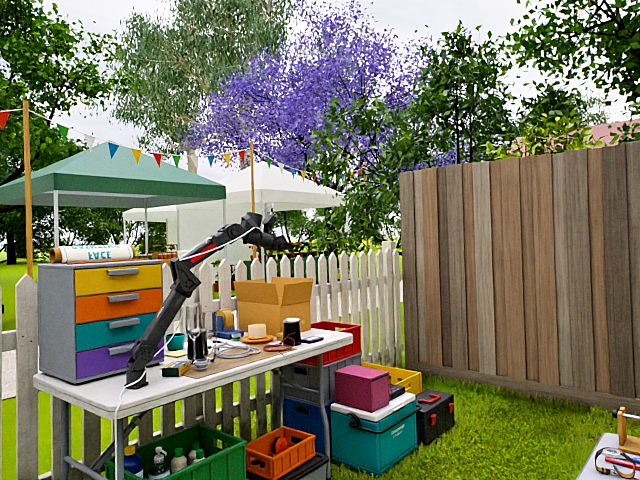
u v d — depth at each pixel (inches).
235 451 69.73
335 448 99.22
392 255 154.13
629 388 118.18
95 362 64.66
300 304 93.65
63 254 67.91
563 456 100.60
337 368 106.16
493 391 136.47
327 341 84.82
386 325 157.82
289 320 84.57
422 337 153.99
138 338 63.20
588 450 102.73
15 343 71.67
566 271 127.05
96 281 65.03
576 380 125.46
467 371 144.01
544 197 129.81
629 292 117.87
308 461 84.70
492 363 139.24
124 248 75.15
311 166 223.49
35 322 73.09
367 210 265.90
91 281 64.52
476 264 141.89
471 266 143.40
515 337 135.03
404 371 125.22
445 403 113.69
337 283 130.41
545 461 98.55
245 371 69.69
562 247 127.60
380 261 147.28
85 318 63.80
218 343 85.83
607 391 121.56
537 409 124.90
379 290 146.37
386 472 95.30
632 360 117.69
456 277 145.90
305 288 93.72
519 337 134.35
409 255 156.09
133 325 68.89
